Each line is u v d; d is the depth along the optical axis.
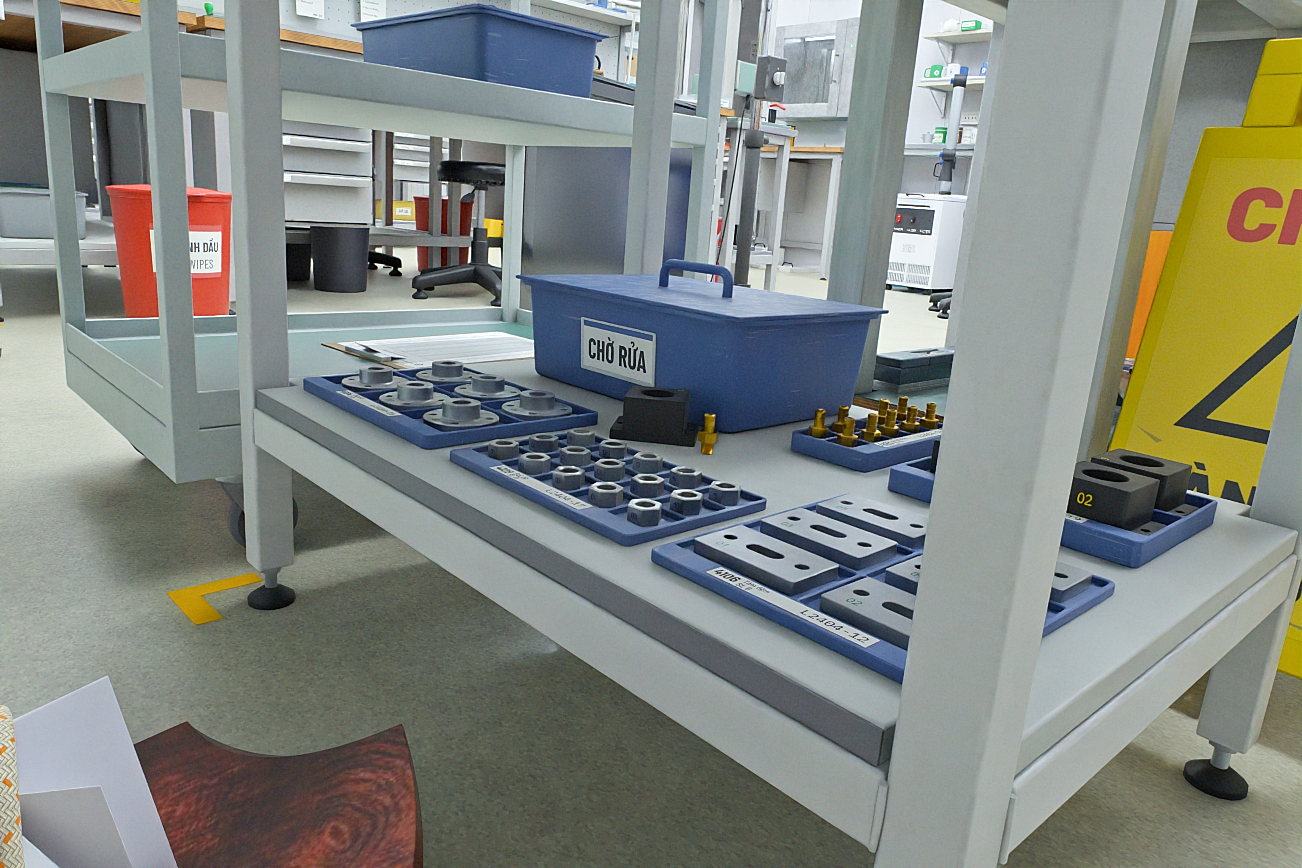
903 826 0.341
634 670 0.451
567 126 1.103
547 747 0.687
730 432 0.775
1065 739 0.380
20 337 2.077
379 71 0.931
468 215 4.253
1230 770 0.695
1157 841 0.631
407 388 0.757
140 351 1.180
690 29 7.143
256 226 0.783
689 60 7.195
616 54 4.190
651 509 0.531
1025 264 0.283
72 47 3.040
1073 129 0.267
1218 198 0.820
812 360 0.816
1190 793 0.688
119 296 2.818
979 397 0.299
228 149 2.503
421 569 0.987
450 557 0.577
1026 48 0.275
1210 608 0.503
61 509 1.081
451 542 0.574
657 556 0.484
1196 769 0.702
